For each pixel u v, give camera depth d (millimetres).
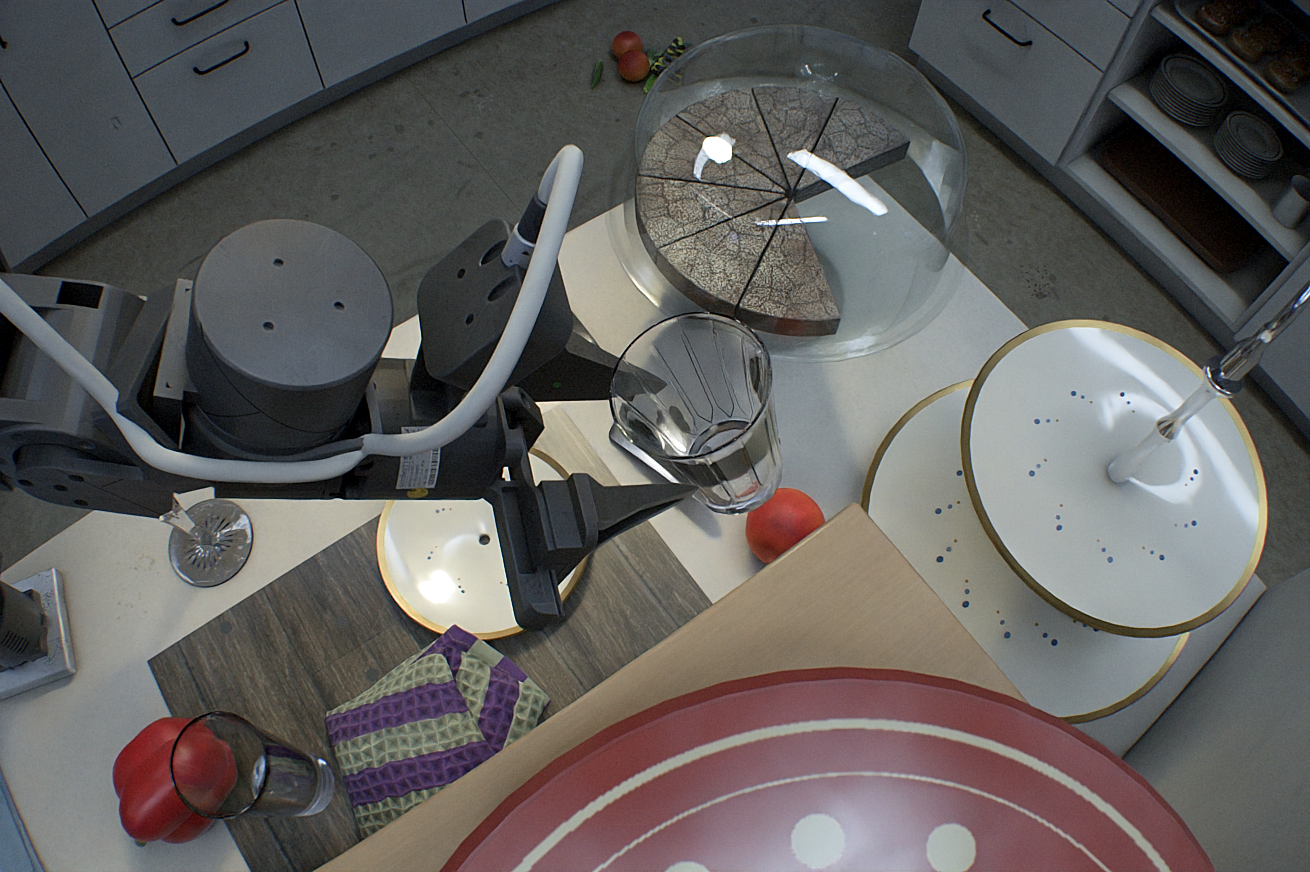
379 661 583
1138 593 453
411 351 701
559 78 2135
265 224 253
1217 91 1621
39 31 1357
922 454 629
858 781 153
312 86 1935
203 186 1951
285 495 307
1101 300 1866
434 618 586
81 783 525
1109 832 148
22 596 547
